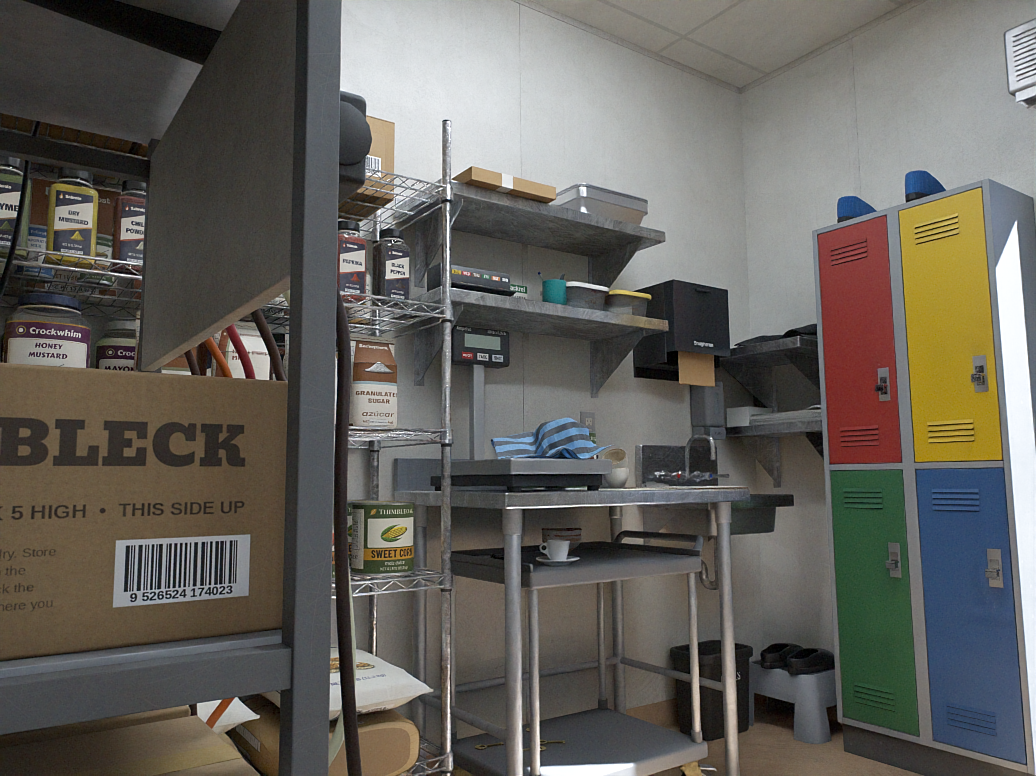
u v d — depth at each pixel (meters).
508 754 1.908
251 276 0.744
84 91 1.092
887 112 3.001
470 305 2.319
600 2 2.943
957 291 2.448
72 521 0.566
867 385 2.676
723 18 3.052
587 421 2.880
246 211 0.770
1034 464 2.381
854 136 3.107
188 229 0.981
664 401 3.126
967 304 2.421
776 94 3.430
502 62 2.826
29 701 0.500
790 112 3.365
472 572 2.209
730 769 2.331
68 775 0.692
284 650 0.594
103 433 0.583
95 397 0.582
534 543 2.701
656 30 3.130
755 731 2.913
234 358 1.788
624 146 3.137
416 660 2.319
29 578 0.548
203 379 0.627
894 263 2.621
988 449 2.347
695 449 3.148
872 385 2.661
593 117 3.056
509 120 2.818
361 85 2.493
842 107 3.161
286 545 0.621
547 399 2.794
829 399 2.791
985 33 2.721
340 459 0.713
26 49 0.985
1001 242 2.400
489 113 2.770
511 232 2.664
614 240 2.762
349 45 2.482
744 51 3.289
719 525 2.415
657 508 2.937
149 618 0.588
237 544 0.629
